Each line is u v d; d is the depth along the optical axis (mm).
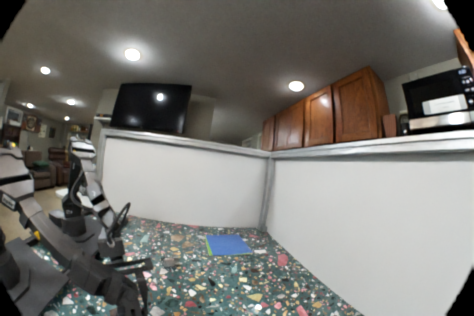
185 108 1463
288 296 358
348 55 672
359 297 224
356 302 222
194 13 590
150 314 214
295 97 1545
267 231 962
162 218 882
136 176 843
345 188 443
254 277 478
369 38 436
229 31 751
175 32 748
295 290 386
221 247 692
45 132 2685
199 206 942
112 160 798
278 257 637
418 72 346
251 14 586
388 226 241
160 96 1422
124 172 821
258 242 800
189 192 928
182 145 919
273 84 1373
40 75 549
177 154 911
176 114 1450
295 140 1599
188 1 490
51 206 1201
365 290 219
